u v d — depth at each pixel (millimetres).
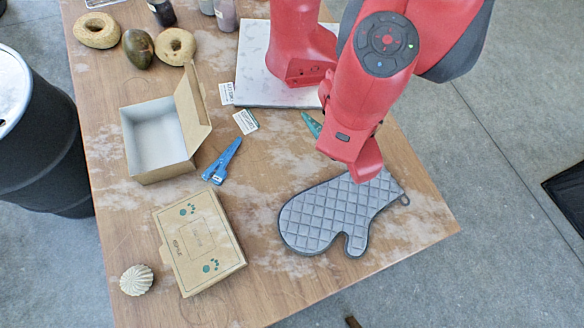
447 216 672
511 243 1575
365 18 301
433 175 1695
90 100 715
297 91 755
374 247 632
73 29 748
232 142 702
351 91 332
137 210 623
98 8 830
